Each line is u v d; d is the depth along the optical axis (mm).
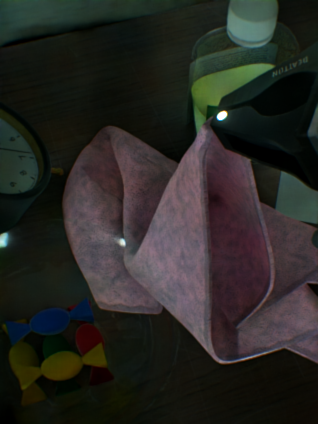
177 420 549
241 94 465
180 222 526
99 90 682
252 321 579
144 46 706
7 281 596
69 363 531
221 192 578
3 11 706
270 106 461
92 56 700
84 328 559
